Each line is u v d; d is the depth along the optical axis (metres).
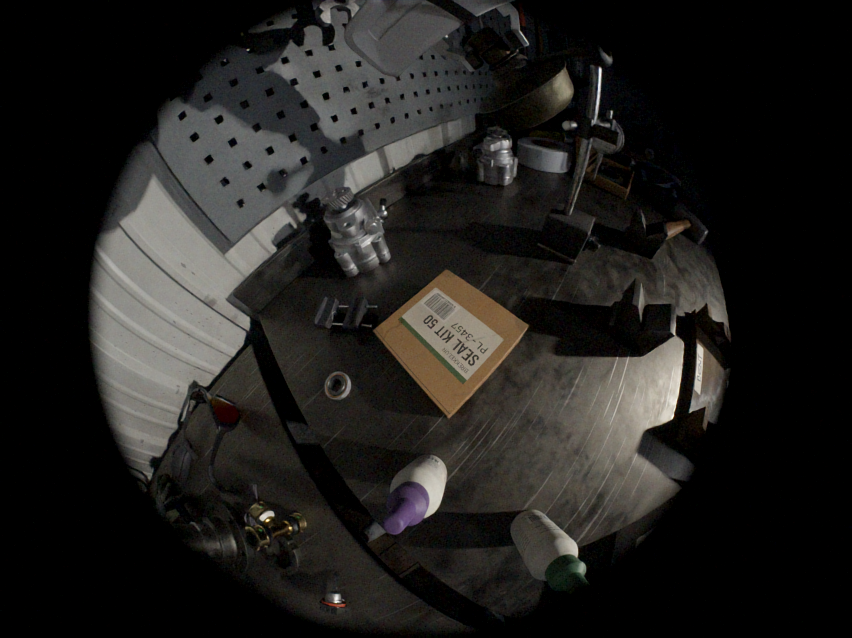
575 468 0.117
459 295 0.200
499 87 0.123
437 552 0.105
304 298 0.297
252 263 0.305
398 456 0.158
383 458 0.159
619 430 0.119
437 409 0.175
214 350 0.309
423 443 0.161
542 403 0.156
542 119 0.118
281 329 0.272
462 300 0.196
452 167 0.462
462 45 0.238
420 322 0.192
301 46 0.118
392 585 0.106
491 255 0.264
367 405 0.190
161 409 0.228
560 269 0.228
